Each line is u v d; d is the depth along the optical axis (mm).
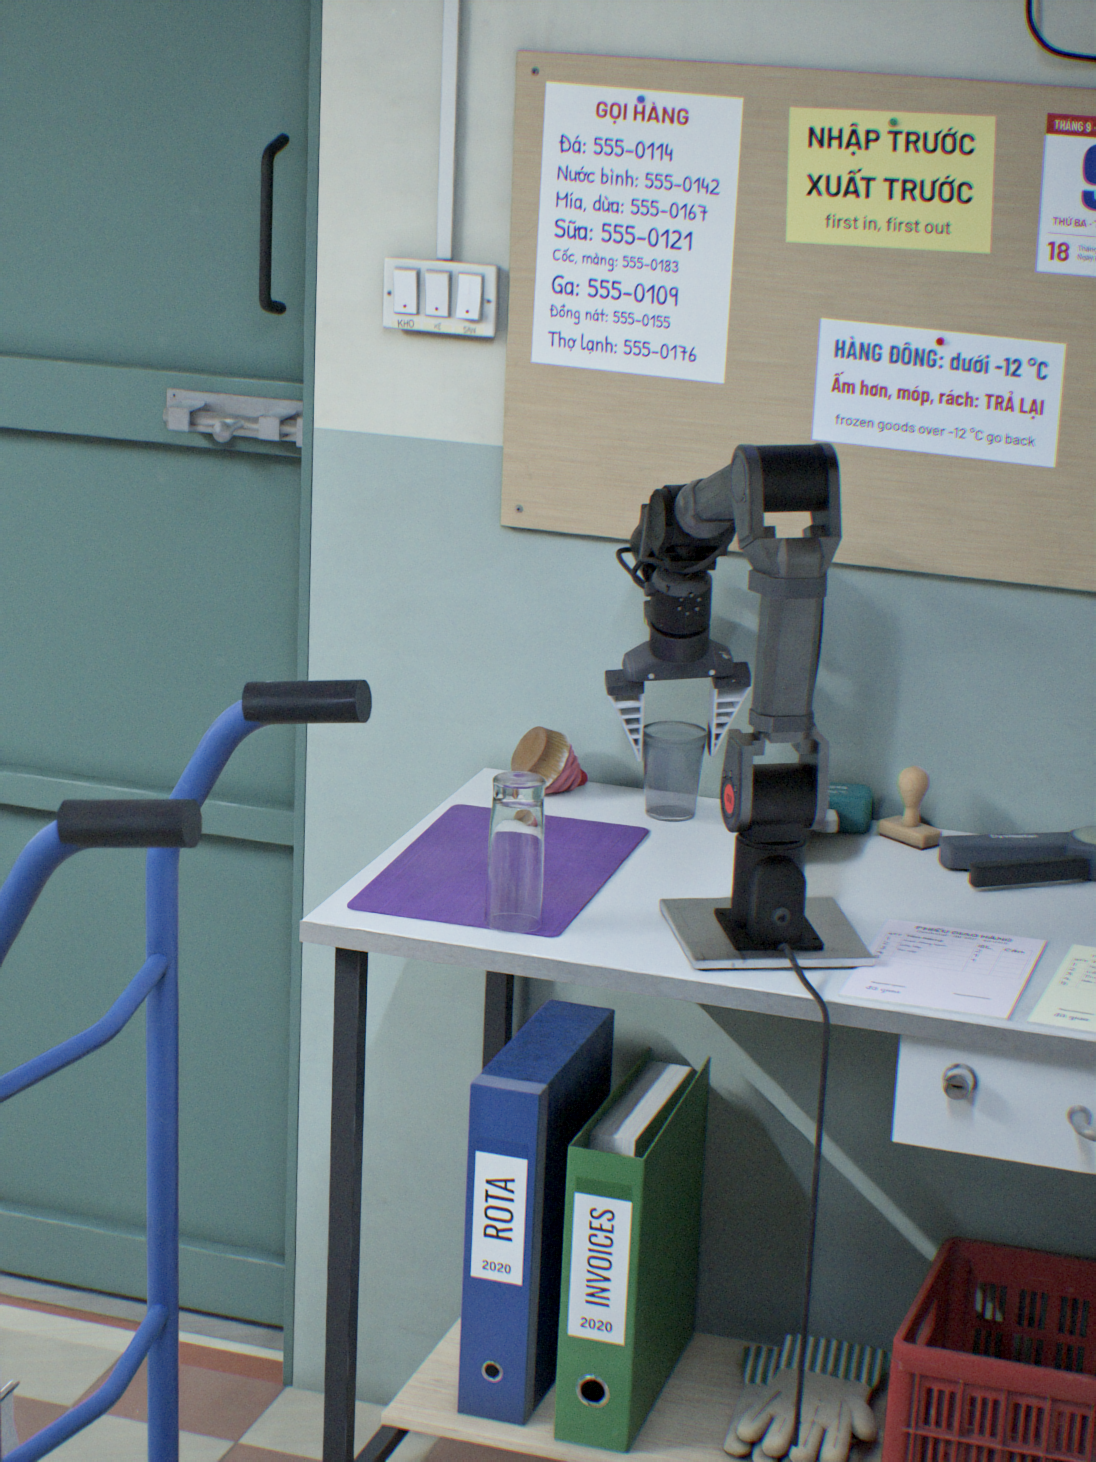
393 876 3295
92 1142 4127
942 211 3295
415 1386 3576
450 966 3723
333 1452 3359
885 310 3343
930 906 3246
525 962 3108
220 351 3791
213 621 3882
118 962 4046
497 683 3615
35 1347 4024
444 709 3646
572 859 3352
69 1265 4153
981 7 3241
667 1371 3590
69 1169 4149
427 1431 3503
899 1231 3608
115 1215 4142
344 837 3730
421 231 3514
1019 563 3359
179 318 3799
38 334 3869
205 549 3862
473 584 3596
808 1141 3620
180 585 3885
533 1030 3554
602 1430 3447
